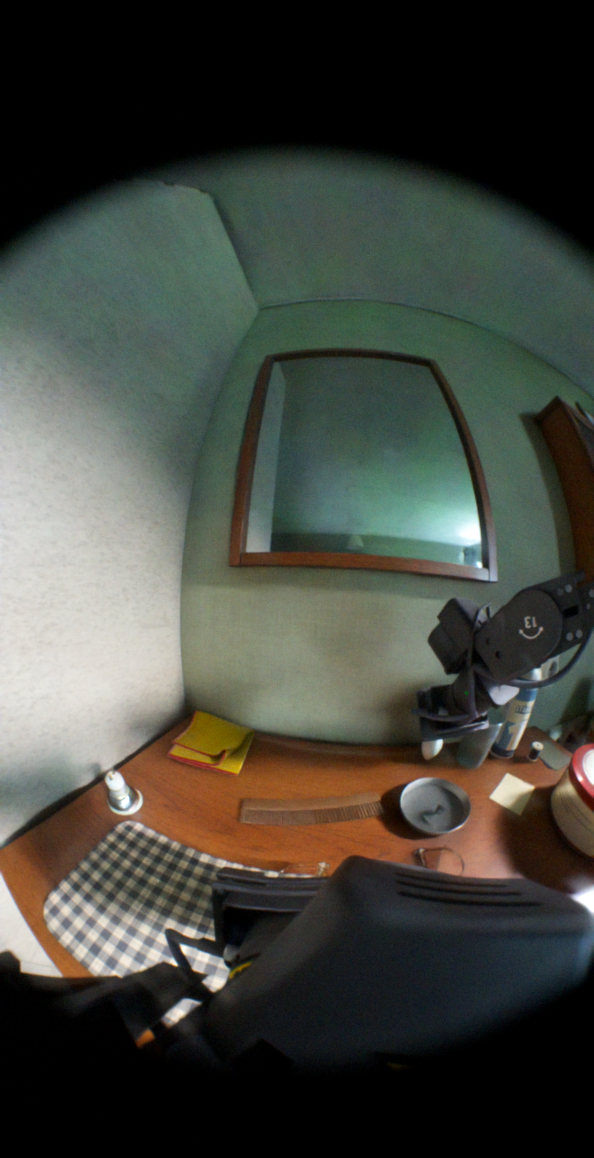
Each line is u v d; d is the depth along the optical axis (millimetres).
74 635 175
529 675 195
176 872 78
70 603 168
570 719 216
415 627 316
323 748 324
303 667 355
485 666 156
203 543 378
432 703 222
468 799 145
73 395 71
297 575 348
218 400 357
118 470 198
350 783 238
